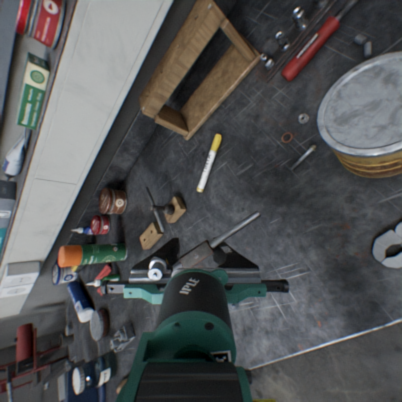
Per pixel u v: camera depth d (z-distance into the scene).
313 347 0.312
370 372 0.907
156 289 0.185
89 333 0.878
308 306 0.323
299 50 0.357
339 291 0.298
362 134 0.201
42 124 0.387
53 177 0.484
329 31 0.331
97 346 0.812
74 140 0.435
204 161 0.517
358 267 0.286
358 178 0.297
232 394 0.084
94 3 0.292
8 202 0.519
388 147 0.185
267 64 0.397
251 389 1.265
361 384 0.923
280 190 0.375
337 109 0.218
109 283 0.194
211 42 0.548
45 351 1.376
